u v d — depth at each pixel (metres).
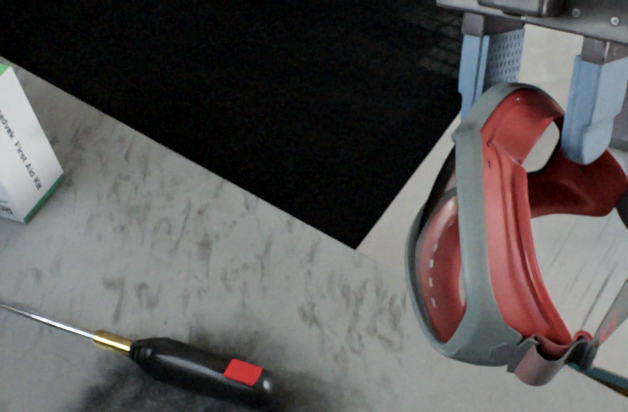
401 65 2.246
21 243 0.736
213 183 0.741
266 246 0.680
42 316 0.645
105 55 2.551
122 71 2.474
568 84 0.960
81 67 2.532
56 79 2.515
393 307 0.616
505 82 0.432
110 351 0.635
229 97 2.289
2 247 0.737
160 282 0.673
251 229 0.695
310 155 2.072
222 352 0.616
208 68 2.400
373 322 0.610
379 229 0.864
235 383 0.559
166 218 0.723
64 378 0.625
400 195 0.891
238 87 2.312
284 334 0.617
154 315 0.651
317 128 2.135
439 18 2.360
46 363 0.638
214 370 0.566
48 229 0.742
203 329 0.633
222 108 2.262
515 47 0.429
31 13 2.827
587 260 0.787
